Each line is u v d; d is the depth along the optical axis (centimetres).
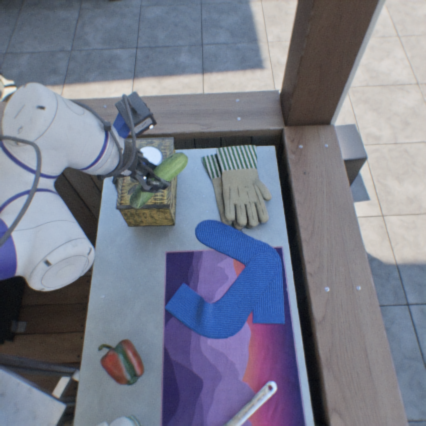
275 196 97.3
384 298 181.3
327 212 92.5
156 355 79.4
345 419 71.4
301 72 88.3
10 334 172.5
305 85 92.1
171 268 88.3
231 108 109.4
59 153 54.3
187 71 258.4
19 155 52.6
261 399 74.1
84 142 55.9
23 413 84.8
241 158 99.3
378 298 181.3
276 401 74.7
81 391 76.4
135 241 92.0
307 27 77.8
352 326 79.5
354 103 241.3
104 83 254.6
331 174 97.8
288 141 103.3
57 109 51.2
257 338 80.4
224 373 77.3
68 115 52.9
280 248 90.2
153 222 92.0
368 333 78.7
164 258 89.7
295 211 93.9
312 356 90.1
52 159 54.3
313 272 85.3
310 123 105.5
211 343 80.1
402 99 242.2
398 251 192.6
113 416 74.1
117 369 71.8
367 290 83.1
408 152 222.2
